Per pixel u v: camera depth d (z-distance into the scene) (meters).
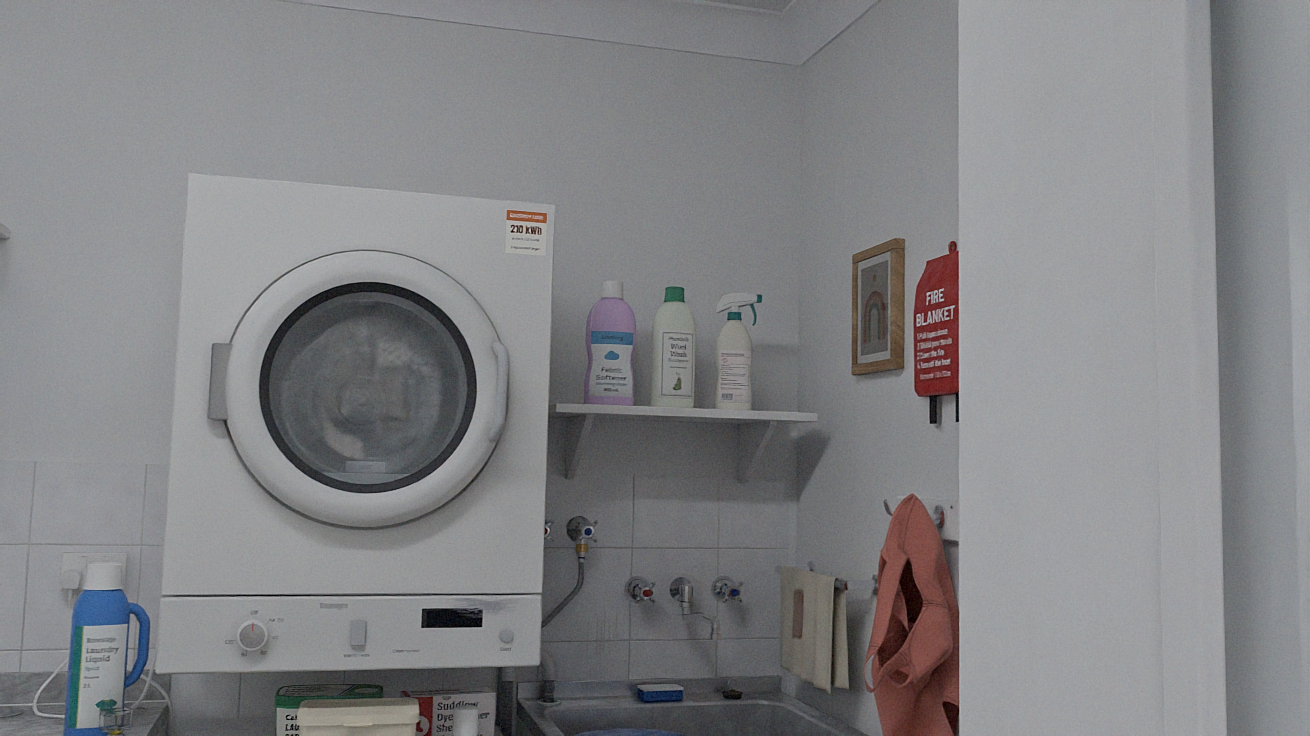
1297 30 0.426
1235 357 0.448
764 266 2.707
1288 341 0.423
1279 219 0.430
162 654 1.791
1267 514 0.429
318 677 2.359
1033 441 0.551
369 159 2.482
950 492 2.022
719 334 2.481
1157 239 0.466
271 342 1.843
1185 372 0.446
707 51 2.706
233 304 1.868
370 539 1.894
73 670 1.932
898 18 2.304
